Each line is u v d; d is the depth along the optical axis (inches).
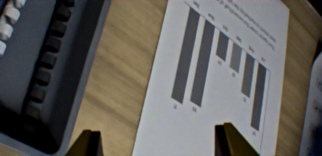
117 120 16.69
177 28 19.59
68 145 13.73
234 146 3.85
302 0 27.92
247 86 22.26
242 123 21.50
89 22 15.62
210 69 20.59
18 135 13.76
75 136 15.38
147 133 17.45
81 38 15.46
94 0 16.06
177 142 18.43
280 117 23.91
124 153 16.64
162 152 17.80
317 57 27.34
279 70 24.49
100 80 16.49
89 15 15.81
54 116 14.40
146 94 17.76
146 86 17.93
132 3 18.19
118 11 17.62
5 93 13.82
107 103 16.52
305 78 26.43
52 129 14.17
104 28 17.02
